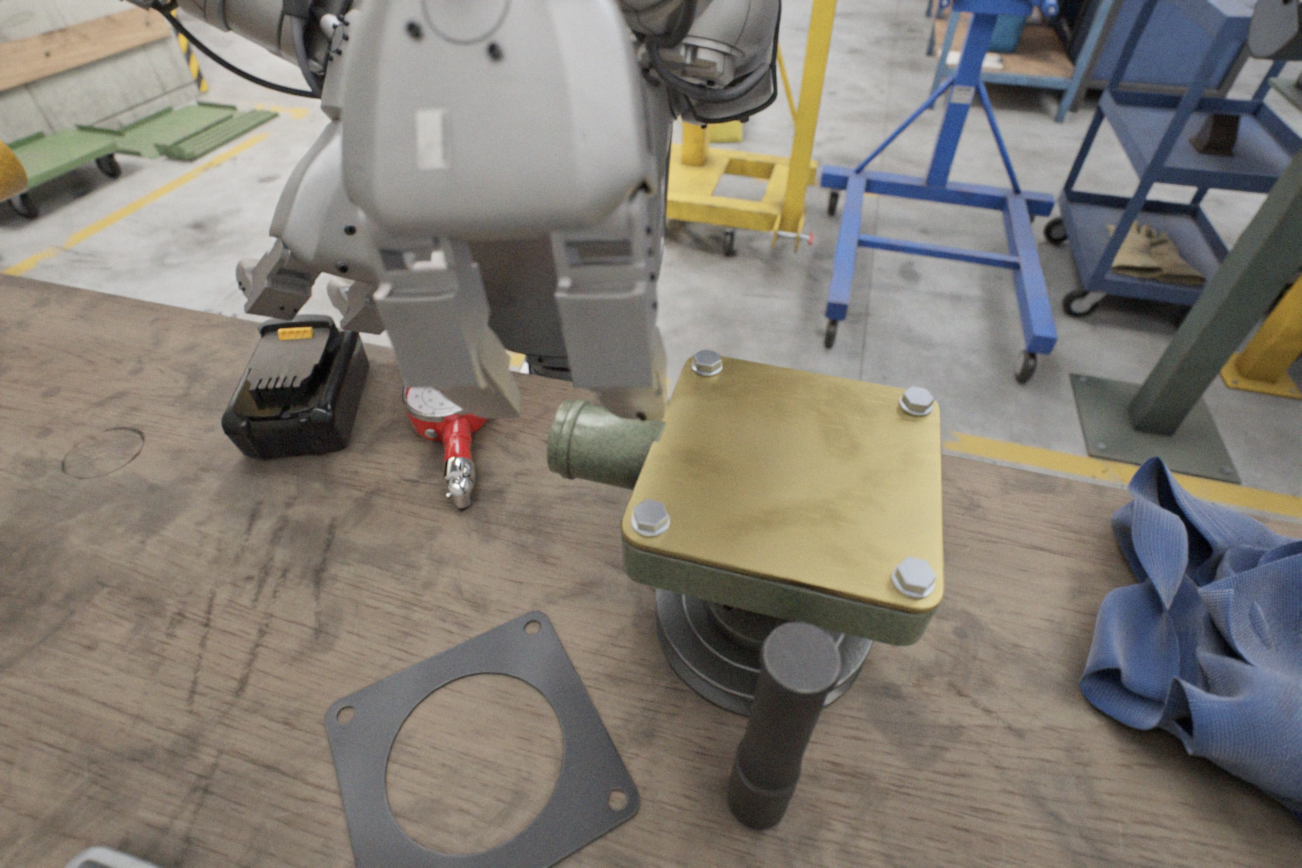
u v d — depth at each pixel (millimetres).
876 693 377
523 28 173
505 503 473
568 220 183
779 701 242
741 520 292
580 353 212
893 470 313
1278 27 1210
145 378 566
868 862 318
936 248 2134
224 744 355
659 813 333
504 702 372
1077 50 3637
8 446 509
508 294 628
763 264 2407
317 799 337
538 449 510
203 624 405
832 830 328
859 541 285
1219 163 1913
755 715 266
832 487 306
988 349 2067
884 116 3445
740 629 369
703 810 334
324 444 497
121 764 348
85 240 2513
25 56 2827
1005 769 348
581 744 355
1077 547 448
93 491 478
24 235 2536
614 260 216
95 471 492
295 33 383
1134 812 335
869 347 2070
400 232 193
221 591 421
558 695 374
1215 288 1561
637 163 181
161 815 332
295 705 370
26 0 2813
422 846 321
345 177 193
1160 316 2199
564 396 552
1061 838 326
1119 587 426
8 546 445
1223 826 331
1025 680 382
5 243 2492
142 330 614
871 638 283
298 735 359
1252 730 306
